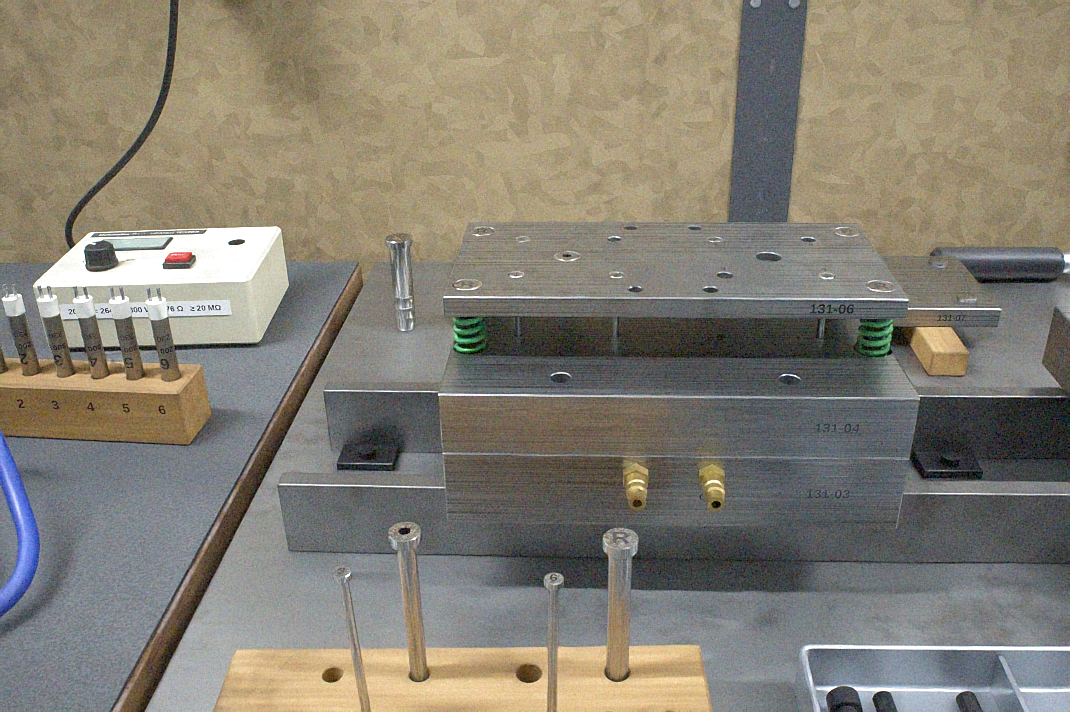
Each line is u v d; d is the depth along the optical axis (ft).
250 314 2.795
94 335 2.341
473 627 1.809
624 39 3.121
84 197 3.045
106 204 3.480
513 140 3.291
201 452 2.356
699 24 3.086
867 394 1.661
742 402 1.669
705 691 1.442
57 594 1.908
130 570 1.970
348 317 3.014
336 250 3.508
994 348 2.734
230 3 3.141
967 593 1.851
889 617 1.801
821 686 1.638
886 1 3.018
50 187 3.463
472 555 1.993
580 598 1.872
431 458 2.312
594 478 1.756
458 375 1.755
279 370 2.718
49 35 3.219
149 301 2.290
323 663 1.510
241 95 3.275
